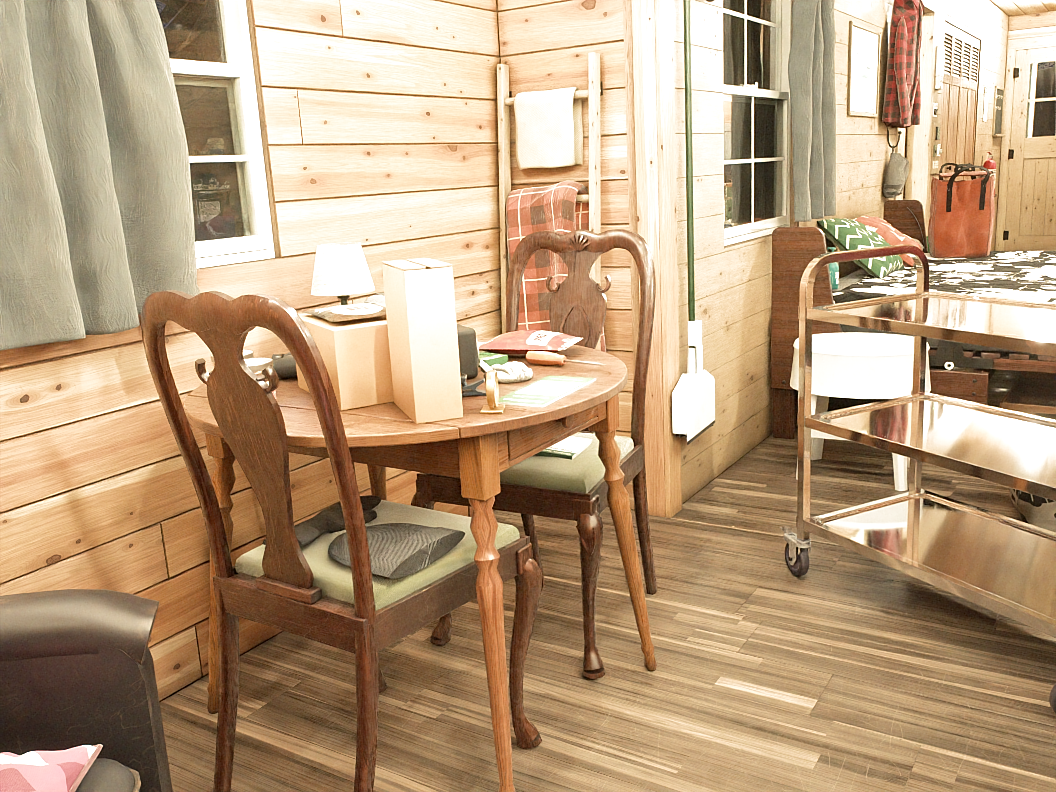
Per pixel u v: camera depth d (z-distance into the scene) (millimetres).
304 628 1660
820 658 2258
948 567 2299
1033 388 4201
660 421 3137
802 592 2603
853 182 4932
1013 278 4150
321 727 2085
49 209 1785
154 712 1335
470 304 3146
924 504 2713
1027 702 2039
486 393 1672
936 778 1809
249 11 2309
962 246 4986
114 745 1302
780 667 2227
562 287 2546
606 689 2174
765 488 3437
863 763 1864
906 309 2431
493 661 1707
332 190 2572
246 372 1519
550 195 3071
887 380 3269
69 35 1810
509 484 2208
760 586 2653
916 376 2741
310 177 2501
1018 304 2412
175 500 2220
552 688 2190
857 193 5017
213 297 1482
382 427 1636
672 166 2993
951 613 2443
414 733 2043
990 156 8584
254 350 2384
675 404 3108
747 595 2603
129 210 2021
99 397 2036
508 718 1726
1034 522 2860
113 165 1999
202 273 2235
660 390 3112
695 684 2174
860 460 3693
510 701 1952
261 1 2322
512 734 2020
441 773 1902
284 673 2324
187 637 2279
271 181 2395
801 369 2543
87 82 1835
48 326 1822
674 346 3114
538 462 2246
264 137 2374
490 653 1706
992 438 2307
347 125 2602
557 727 2036
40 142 1765
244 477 2389
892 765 1853
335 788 1874
